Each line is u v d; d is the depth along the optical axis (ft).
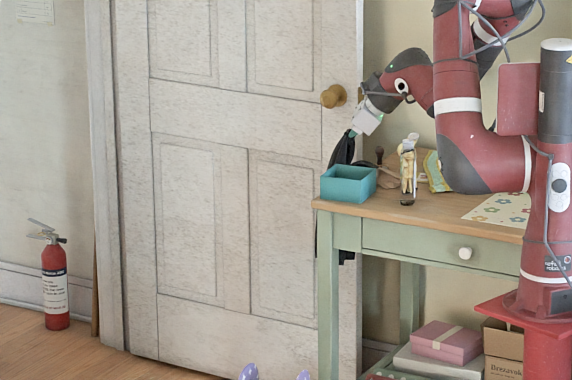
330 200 13.931
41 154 17.785
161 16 15.746
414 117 15.422
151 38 15.898
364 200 13.908
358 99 14.861
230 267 16.105
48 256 17.528
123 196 16.749
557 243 12.179
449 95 12.344
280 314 15.969
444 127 12.343
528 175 12.268
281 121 15.333
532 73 12.035
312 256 15.569
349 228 13.905
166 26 15.747
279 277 15.838
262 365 16.222
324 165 15.212
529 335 12.525
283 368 16.095
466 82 12.352
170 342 16.768
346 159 14.434
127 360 17.042
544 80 11.943
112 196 16.772
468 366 14.773
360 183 13.786
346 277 15.417
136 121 16.235
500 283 15.449
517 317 12.342
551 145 12.037
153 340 16.881
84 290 17.937
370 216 13.693
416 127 15.440
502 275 13.308
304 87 15.111
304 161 15.347
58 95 17.449
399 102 14.024
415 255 13.656
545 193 12.143
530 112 12.121
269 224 15.733
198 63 15.666
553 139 12.020
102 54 16.354
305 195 15.425
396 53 15.333
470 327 15.737
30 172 17.930
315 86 15.064
